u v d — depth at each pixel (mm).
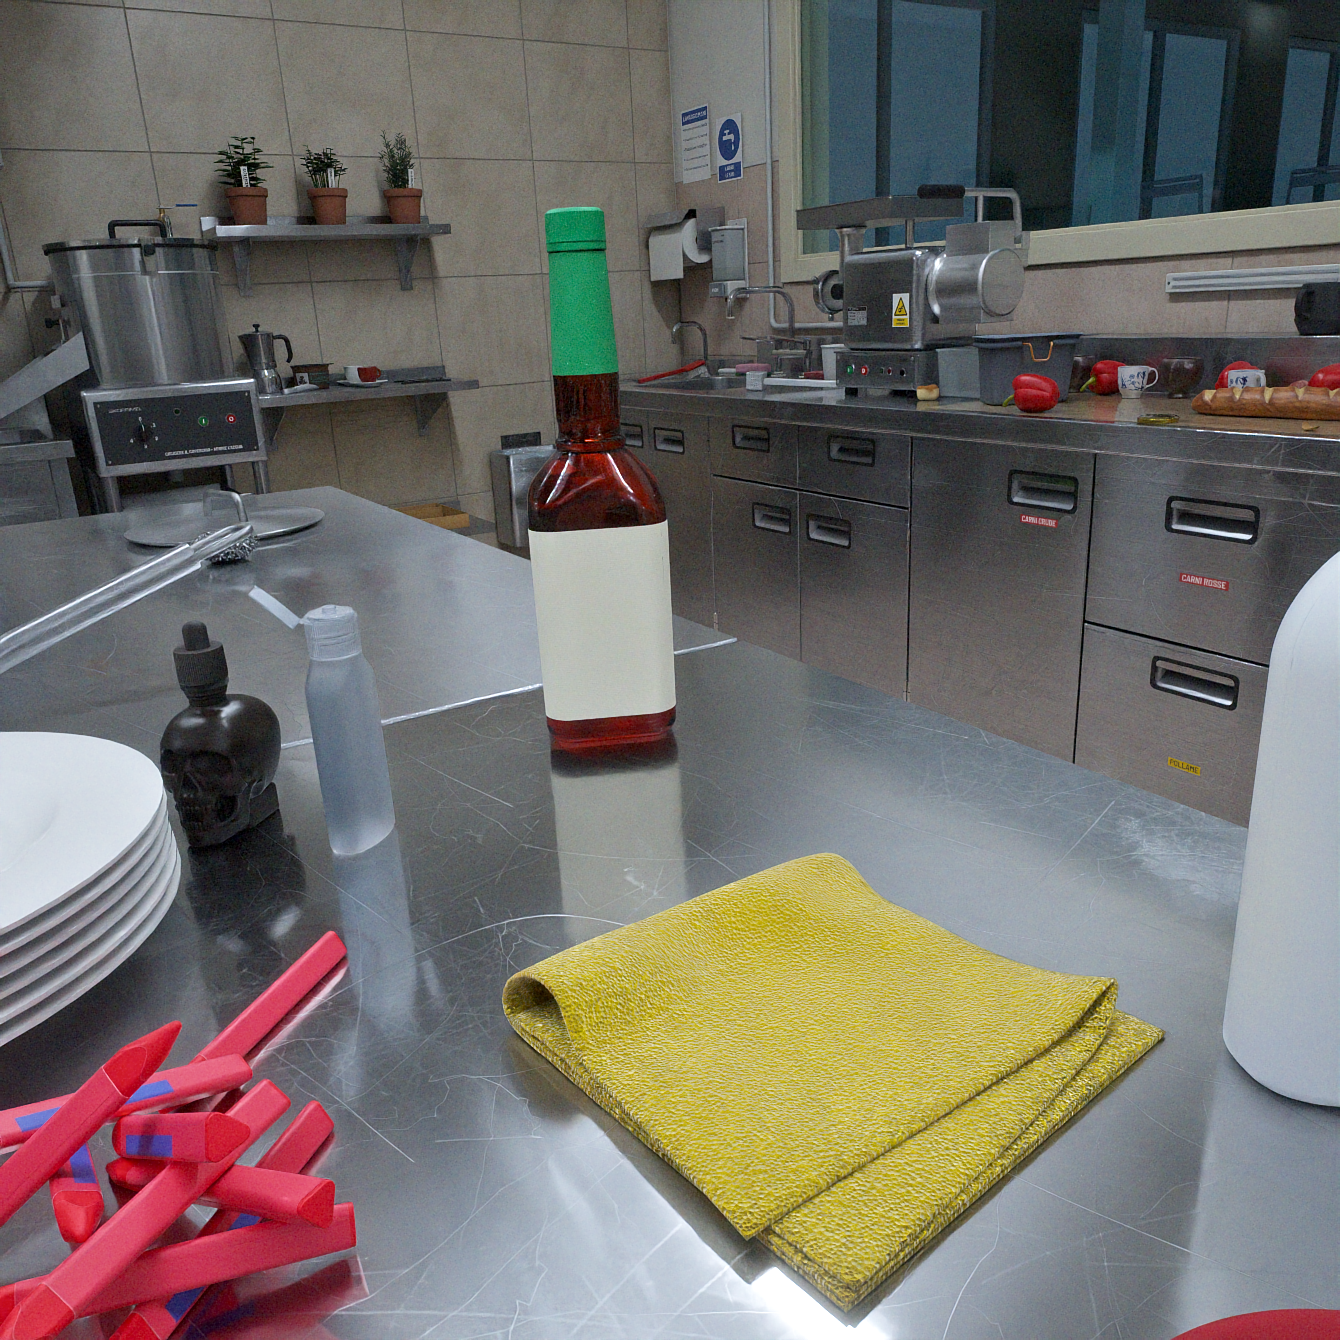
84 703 762
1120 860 485
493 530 3747
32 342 3192
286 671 809
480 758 632
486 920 463
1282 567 1788
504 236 3845
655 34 3956
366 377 3468
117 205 3218
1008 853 496
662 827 537
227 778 531
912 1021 373
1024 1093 337
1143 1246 290
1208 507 1874
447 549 1204
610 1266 293
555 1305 282
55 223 3149
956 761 595
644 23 3924
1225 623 1892
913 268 2572
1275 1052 334
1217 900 450
